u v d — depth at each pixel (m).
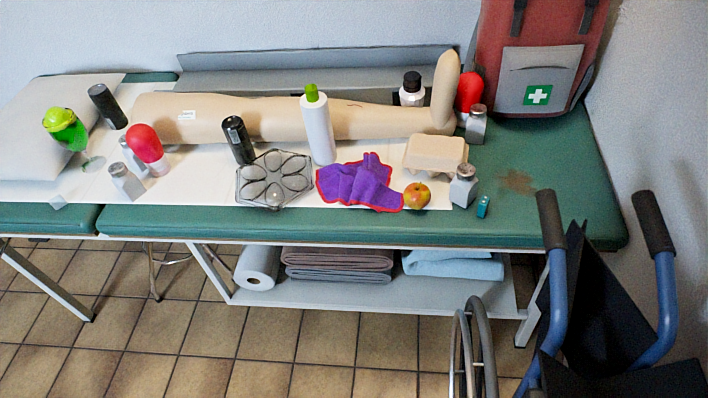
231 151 1.175
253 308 1.606
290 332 1.533
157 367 1.498
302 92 1.217
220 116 1.106
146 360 1.518
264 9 1.283
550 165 1.038
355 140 1.157
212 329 1.568
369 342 1.484
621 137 0.963
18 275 1.804
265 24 1.319
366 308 1.322
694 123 0.707
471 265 1.314
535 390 0.668
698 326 0.689
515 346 1.415
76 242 1.888
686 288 0.722
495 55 1.017
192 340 1.549
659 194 0.808
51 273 1.795
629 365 0.652
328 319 1.551
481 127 1.061
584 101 1.184
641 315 0.599
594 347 0.737
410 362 1.428
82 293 1.718
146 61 1.465
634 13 0.912
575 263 0.675
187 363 1.497
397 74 1.304
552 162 1.044
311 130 1.016
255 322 1.570
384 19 1.270
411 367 1.417
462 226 0.951
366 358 1.450
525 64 0.978
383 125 1.092
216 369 1.474
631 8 0.925
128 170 1.060
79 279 1.762
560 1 0.909
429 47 1.280
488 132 1.130
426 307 1.291
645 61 0.865
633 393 0.603
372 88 1.184
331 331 1.521
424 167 1.016
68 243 1.889
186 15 1.322
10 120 1.197
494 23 0.978
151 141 1.054
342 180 1.025
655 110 0.825
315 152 1.071
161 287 1.701
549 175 1.019
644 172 0.863
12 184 1.175
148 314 1.631
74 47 1.450
